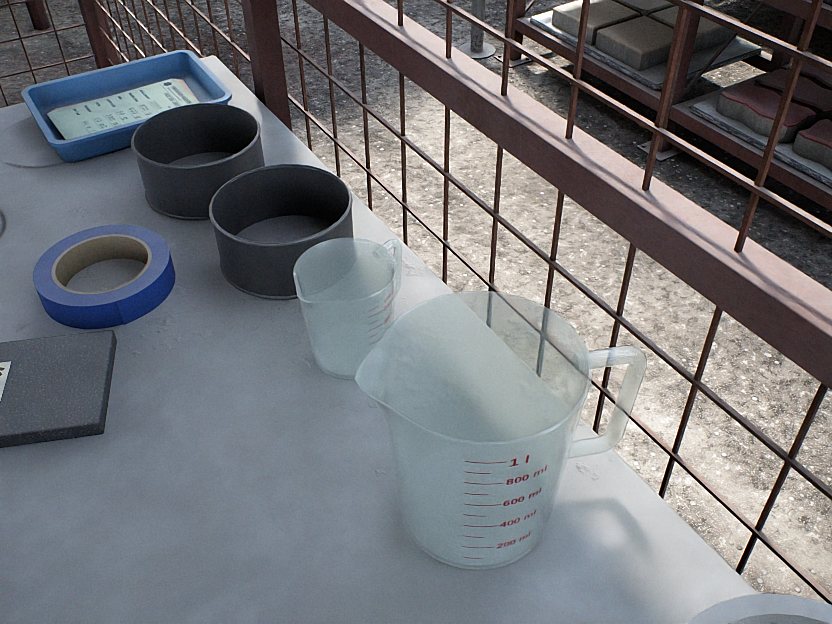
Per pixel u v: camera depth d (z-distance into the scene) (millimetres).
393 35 702
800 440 485
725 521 1543
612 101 518
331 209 776
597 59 2618
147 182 794
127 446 594
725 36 2632
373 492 561
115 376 646
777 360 1850
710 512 1558
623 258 2128
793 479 1611
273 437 598
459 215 2281
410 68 697
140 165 789
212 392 632
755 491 1592
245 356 660
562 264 2114
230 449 591
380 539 534
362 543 532
